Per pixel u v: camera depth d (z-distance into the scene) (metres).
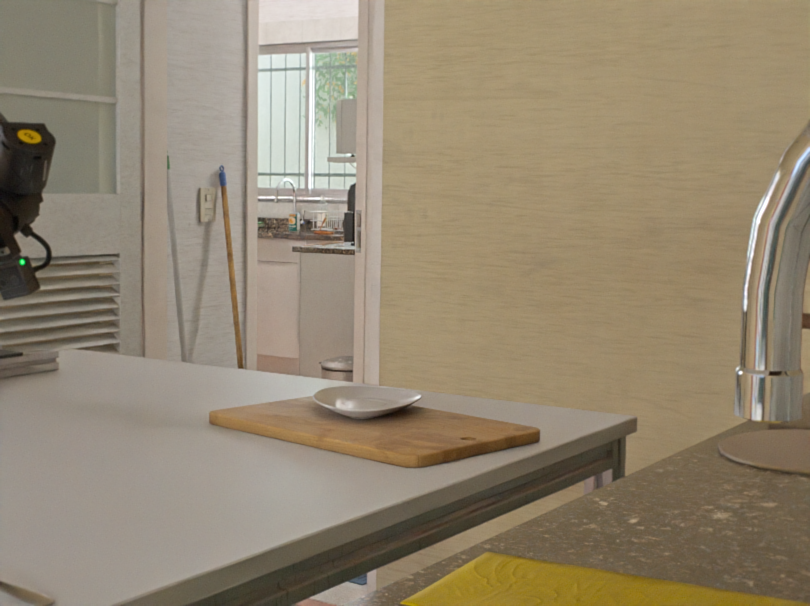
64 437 1.424
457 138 3.365
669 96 3.044
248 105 4.659
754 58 2.929
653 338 3.106
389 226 3.499
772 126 2.917
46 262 1.541
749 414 0.489
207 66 4.480
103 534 1.038
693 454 1.426
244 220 4.699
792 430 1.551
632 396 3.146
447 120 3.378
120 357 2.071
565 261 3.220
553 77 3.204
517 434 1.410
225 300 4.637
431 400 1.707
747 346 0.490
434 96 3.395
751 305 0.488
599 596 0.917
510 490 1.378
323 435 1.387
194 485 1.209
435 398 1.723
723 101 2.974
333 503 1.150
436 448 1.328
